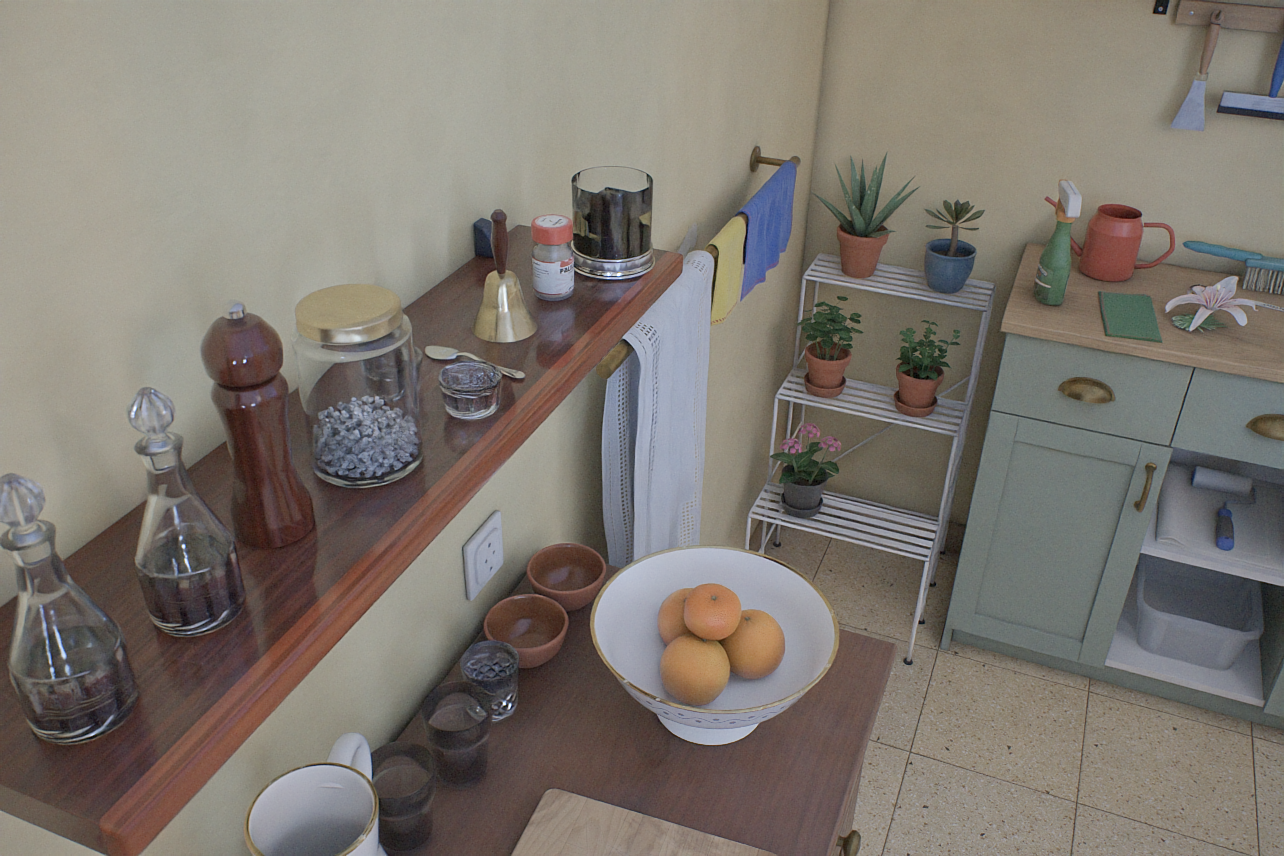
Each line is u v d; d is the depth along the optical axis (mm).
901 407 2496
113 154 736
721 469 2425
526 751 1244
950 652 2634
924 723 2446
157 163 772
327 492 841
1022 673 2582
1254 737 2429
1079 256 2359
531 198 1309
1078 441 2239
